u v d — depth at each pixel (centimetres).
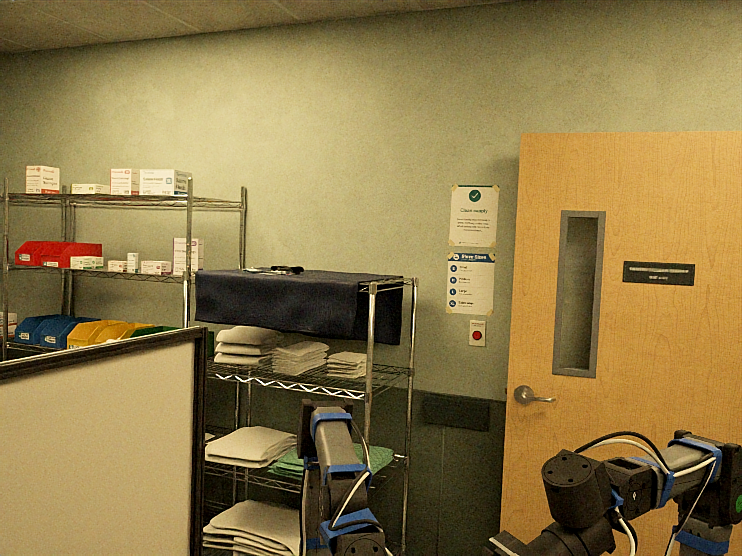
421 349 298.8
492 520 289.2
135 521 120.8
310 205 317.8
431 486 299.6
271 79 323.4
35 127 386.6
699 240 244.3
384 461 282.2
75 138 374.8
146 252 358.2
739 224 240.1
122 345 112.1
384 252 303.9
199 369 134.5
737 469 90.2
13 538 95.8
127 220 362.5
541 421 265.0
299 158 319.1
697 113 251.3
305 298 249.5
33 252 346.3
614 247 253.5
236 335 283.4
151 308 358.5
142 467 121.8
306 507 112.2
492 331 285.7
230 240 336.6
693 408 247.6
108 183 366.7
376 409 308.7
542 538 73.9
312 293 248.5
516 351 266.7
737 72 245.6
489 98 282.0
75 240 378.0
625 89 260.9
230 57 332.1
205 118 339.5
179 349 130.1
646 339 251.5
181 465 133.0
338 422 102.4
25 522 97.7
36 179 334.5
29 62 386.3
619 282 253.5
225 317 264.1
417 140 295.4
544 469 74.3
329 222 314.2
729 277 241.9
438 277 294.2
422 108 293.9
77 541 107.7
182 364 131.3
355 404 312.8
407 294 300.3
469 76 285.0
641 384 252.8
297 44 317.0
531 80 274.9
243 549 276.8
